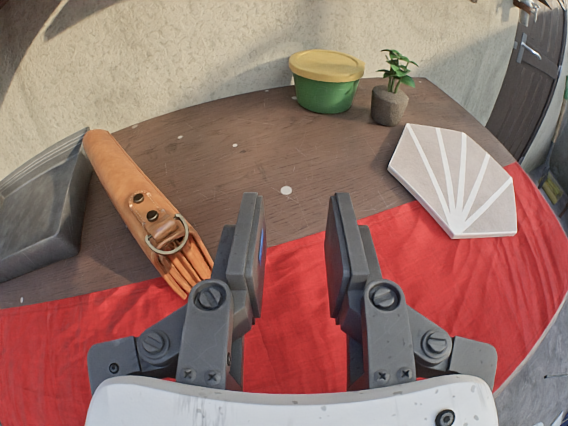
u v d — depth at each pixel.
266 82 0.430
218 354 0.055
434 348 0.054
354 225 0.084
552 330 0.693
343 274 0.072
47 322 0.182
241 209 0.091
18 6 0.098
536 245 0.221
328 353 0.184
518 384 0.595
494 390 0.133
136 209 0.151
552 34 0.370
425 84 0.469
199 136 0.352
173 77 0.364
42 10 0.149
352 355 0.073
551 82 0.648
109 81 0.319
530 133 0.976
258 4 0.310
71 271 0.225
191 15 0.292
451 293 0.204
